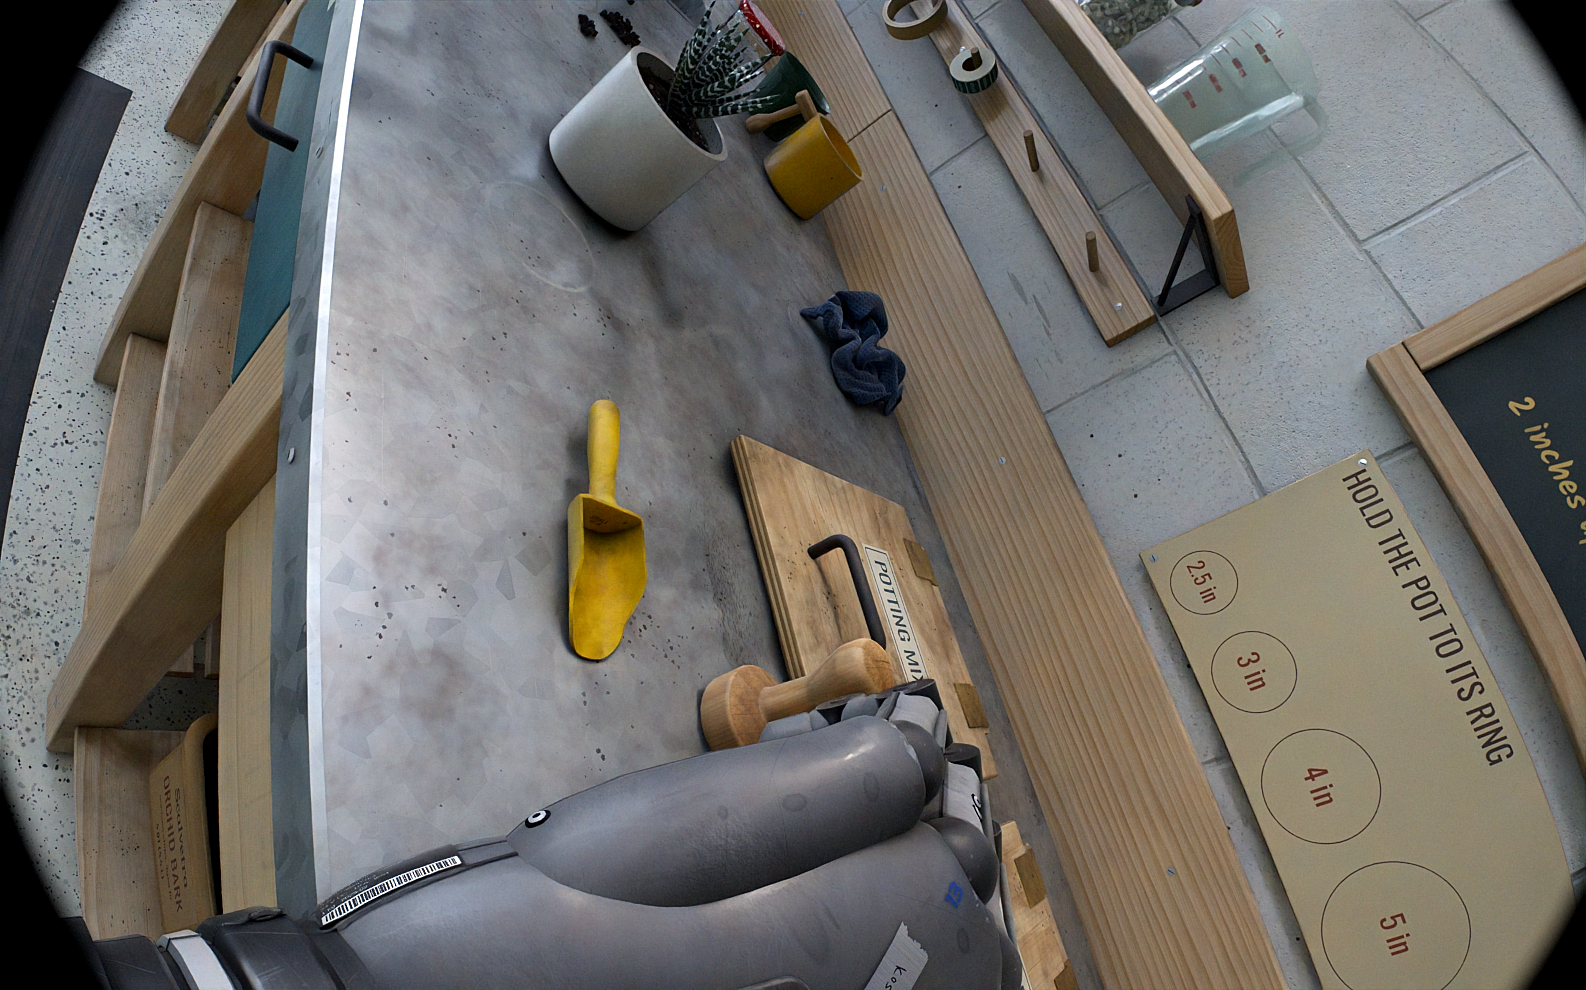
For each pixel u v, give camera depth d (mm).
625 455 453
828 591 544
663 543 444
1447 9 669
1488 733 553
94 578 763
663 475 476
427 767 269
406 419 332
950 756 167
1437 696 582
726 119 929
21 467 827
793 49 1200
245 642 411
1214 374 756
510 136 506
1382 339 670
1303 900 605
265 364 411
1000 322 909
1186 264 794
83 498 890
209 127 1293
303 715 245
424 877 86
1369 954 565
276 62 687
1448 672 580
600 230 550
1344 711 621
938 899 110
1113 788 707
